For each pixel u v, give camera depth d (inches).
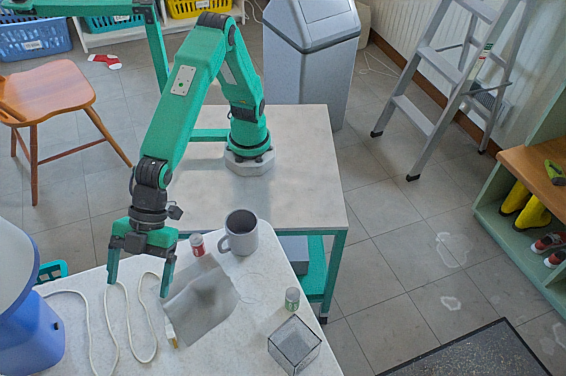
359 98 106.34
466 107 97.05
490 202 79.35
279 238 62.15
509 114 86.19
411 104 87.11
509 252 75.92
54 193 83.12
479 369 62.62
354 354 63.91
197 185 50.74
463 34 91.63
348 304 69.24
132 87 106.78
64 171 87.09
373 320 67.56
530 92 80.12
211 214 47.88
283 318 36.69
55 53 116.02
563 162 66.67
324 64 79.90
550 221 76.06
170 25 120.94
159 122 29.91
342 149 93.79
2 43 108.42
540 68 76.80
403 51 112.93
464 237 78.81
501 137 89.88
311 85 81.66
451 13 93.12
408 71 84.62
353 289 71.05
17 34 116.98
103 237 76.60
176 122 29.79
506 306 69.78
